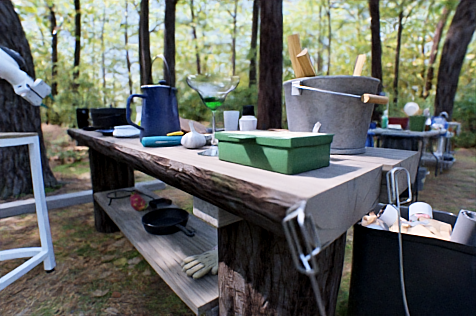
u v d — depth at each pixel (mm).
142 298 1121
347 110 525
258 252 505
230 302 573
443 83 6113
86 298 1086
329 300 533
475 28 5812
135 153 625
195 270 815
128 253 1523
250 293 534
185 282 779
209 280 792
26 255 1238
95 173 1737
